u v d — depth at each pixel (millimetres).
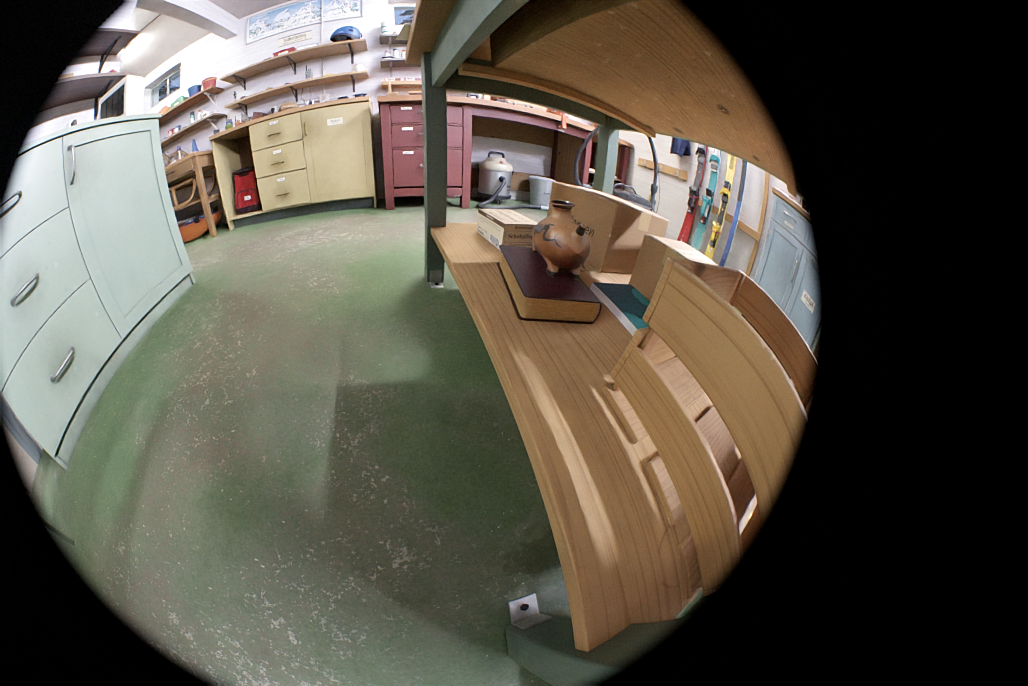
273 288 863
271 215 1895
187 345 601
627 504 118
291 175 1664
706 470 65
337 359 561
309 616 145
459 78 481
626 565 71
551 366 268
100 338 399
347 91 1626
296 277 924
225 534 225
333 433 407
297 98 1596
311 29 1164
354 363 550
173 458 311
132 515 167
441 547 245
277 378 512
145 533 154
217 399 451
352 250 1122
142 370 496
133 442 304
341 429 414
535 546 222
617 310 334
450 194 1755
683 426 106
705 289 94
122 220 477
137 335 604
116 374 462
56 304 205
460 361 543
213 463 327
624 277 460
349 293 802
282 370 532
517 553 220
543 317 338
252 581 172
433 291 791
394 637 129
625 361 192
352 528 271
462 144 1542
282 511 281
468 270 480
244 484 307
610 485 139
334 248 1161
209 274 1051
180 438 352
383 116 1387
